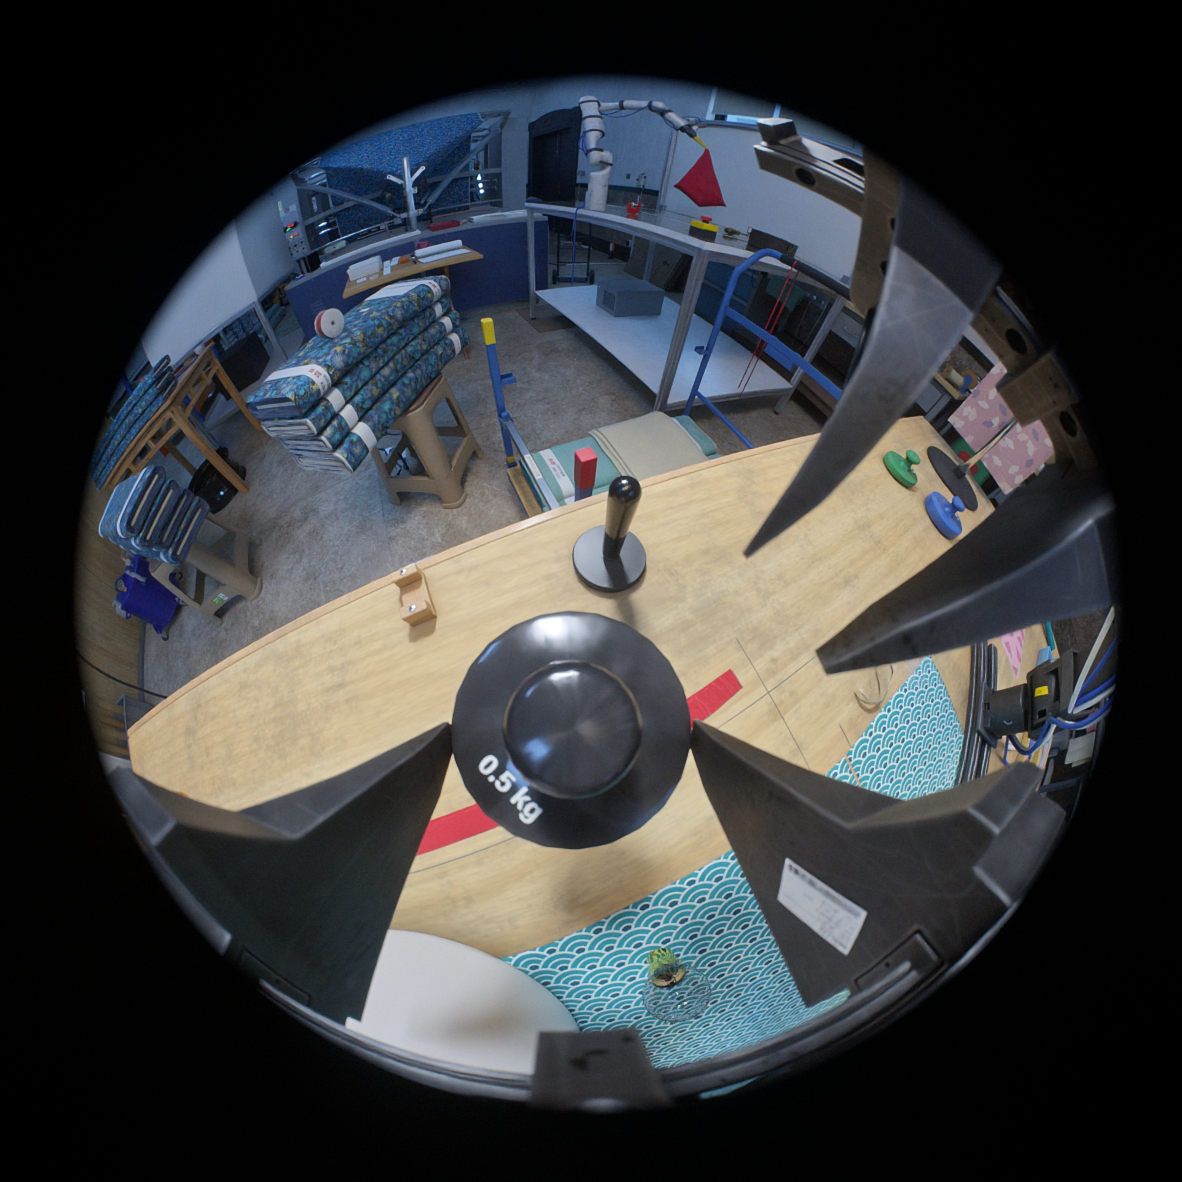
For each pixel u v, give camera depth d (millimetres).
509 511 1246
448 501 1203
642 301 1592
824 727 237
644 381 1331
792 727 235
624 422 1132
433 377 881
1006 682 268
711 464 344
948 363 1041
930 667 267
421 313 727
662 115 383
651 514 307
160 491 409
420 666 232
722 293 1936
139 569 592
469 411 1484
